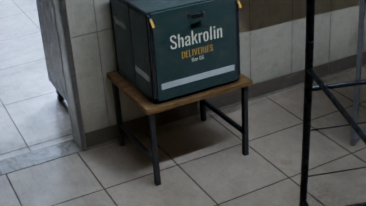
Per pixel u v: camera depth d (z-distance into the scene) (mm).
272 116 3548
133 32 2823
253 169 3078
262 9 3517
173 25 2692
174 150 3283
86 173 3132
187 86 2856
